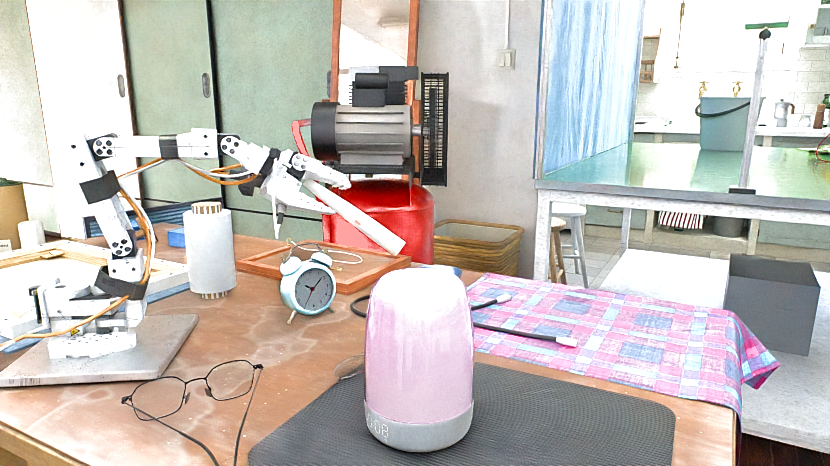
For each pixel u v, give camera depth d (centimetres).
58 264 106.3
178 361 69.1
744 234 426.0
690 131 401.9
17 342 73.4
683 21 448.9
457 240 234.5
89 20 368.5
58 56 392.2
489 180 266.2
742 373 81.8
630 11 275.1
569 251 410.9
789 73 417.1
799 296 189.1
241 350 72.1
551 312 85.0
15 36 417.1
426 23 265.3
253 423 56.0
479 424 55.3
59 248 111.7
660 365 68.4
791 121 421.7
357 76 173.0
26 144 439.8
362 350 72.3
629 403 59.2
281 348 72.8
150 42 349.9
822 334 210.0
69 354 66.2
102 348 66.9
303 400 60.3
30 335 68.9
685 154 246.5
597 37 220.5
